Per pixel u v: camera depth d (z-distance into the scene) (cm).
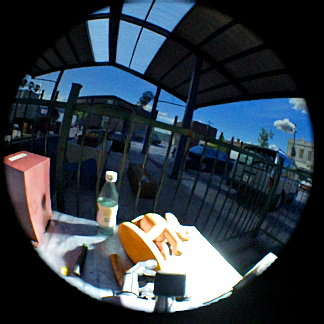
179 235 40.6
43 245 22.0
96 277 21.4
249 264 78.2
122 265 29.0
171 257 36.8
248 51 283.2
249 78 409.1
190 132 88.0
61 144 65.1
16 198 18.5
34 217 22.4
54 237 27.9
